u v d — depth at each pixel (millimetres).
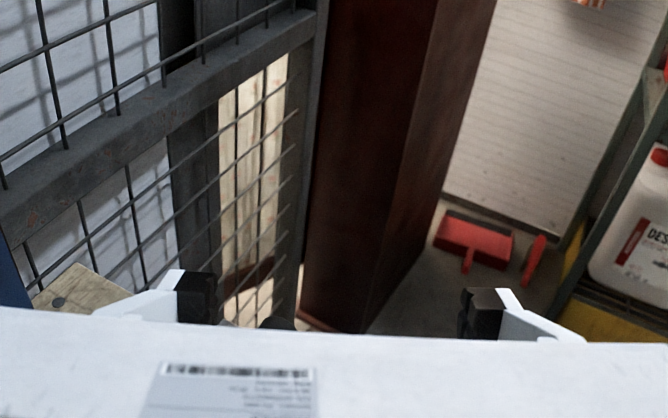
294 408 92
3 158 285
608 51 1380
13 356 98
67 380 94
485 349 113
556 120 1564
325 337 116
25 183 306
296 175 710
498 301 156
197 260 635
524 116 1605
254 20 505
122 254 494
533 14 1420
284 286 858
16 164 340
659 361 110
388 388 99
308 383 99
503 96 1600
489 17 1167
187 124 510
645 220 1267
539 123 1595
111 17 321
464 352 112
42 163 322
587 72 1441
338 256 1253
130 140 369
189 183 554
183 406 90
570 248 1715
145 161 474
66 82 354
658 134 1066
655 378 104
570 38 1410
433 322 1497
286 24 523
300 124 659
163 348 107
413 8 839
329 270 1297
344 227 1191
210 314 164
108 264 479
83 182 340
